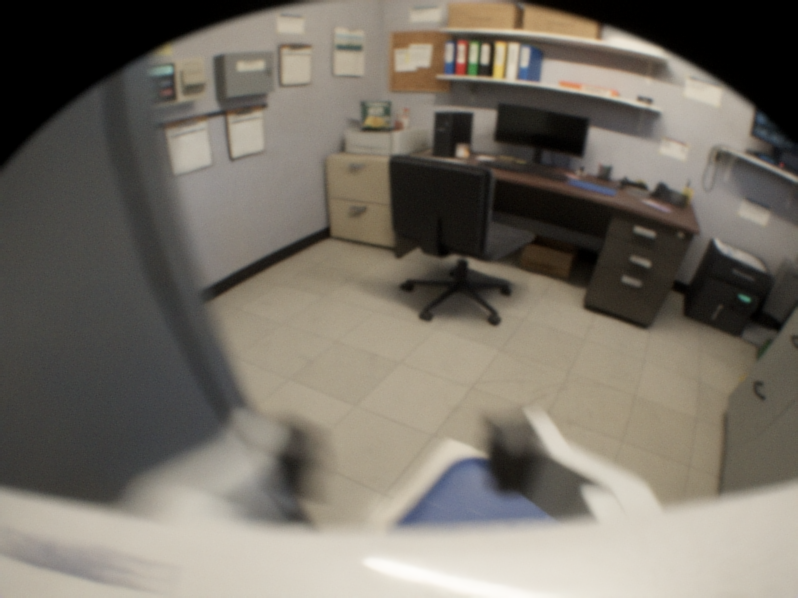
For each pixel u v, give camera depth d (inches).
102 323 3.76
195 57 37.53
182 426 5.70
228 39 40.67
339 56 62.54
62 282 3.06
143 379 4.68
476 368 67.66
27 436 3.30
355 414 59.91
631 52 44.53
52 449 3.68
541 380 66.05
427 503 9.92
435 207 56.76
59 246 2.82
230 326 74.98
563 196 84.93
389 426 58.47
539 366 68.52
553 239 92.37
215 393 6.35
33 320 2.94
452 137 72.13
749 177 58.45
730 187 63.42
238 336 72.71
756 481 37.75
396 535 2.18
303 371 66.18
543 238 93.37
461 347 71.45
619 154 72.46
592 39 44.03
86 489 4.34
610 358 70.88
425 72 73.35
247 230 79.91
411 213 60.34
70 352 3.53
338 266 92.30
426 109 83.70
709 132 55.56
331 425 58.30
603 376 67.26
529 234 69.88
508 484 3.69
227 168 64.97
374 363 67.91
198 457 6.31
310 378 65.05
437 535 2.18
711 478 51.51
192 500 2.71
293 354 69.18
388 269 91.38
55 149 2.10
